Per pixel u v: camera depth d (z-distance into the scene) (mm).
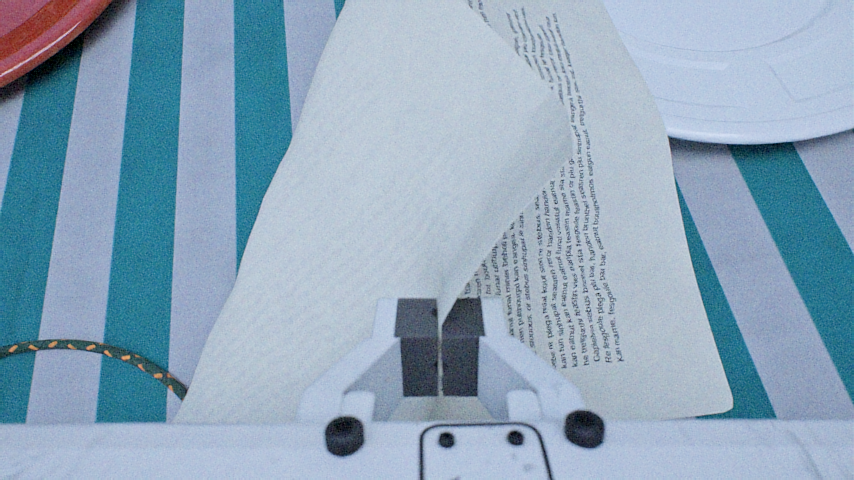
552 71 229
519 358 108
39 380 227
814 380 207
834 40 258
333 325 169
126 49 305
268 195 197
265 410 166
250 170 265
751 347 214
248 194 259
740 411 204
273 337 175
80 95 293
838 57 252
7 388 227
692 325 216
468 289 193
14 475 76
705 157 251
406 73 174
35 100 294
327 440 78
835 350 211
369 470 76
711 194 243
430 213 162
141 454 79
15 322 239
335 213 181
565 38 242
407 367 120
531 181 113
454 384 122
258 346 176
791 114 235
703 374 209
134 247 251
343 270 175
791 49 256
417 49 172
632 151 231
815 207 237
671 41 272
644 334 214
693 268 229
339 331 168
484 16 222
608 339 213
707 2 280
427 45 170
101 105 289
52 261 251
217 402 176
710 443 78
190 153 272
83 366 228
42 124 286
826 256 227
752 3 278
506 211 115
